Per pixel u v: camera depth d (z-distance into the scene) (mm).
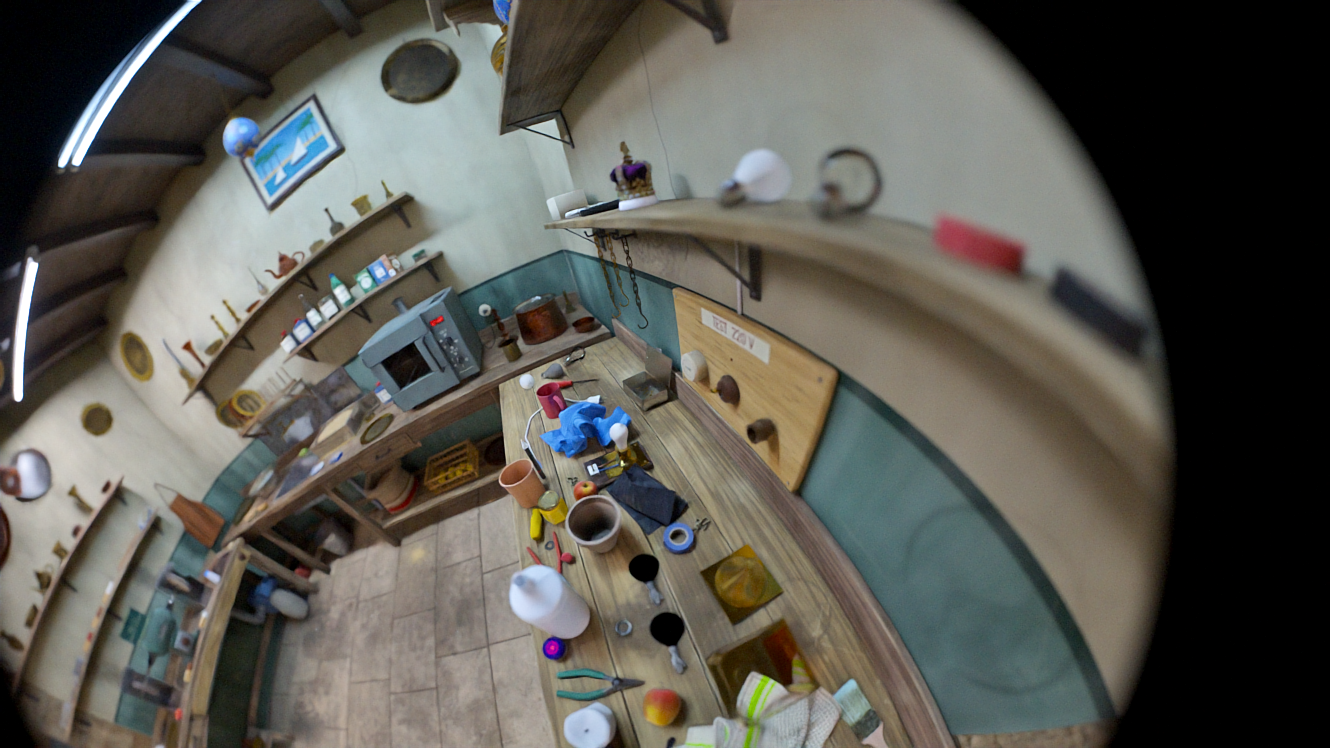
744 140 221
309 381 1590
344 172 878
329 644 1656
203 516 1457
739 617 456
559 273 1609
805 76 96
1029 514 84
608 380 1070
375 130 782
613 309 1196
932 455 193
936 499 196
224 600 1164
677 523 612
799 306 315
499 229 1354
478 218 1283
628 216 333
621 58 251
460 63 645
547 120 615
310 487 1490
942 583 193
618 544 647
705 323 542
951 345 136
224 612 1128
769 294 359
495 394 1461
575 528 625
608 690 448
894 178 105
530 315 1388
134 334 711
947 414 163
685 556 579
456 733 1119
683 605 517
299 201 878
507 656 1344
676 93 241
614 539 606
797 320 331
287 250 1024
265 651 1573
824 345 304
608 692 454
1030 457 80
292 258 1009
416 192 1091
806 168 180
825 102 104
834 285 243
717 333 518
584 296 1610
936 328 145
